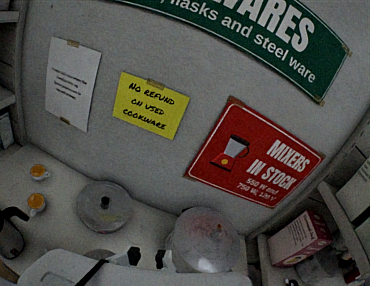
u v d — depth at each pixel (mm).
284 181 522
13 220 343
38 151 607
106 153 567
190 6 310
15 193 413
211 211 572
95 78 431
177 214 689
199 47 362
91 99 467
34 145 616
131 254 150
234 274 103
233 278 99
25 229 351
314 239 408
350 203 332
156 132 490
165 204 662
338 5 225
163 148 521
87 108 479
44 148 618
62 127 539
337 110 371
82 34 366
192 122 464
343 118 377
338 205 359
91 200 512
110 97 456
